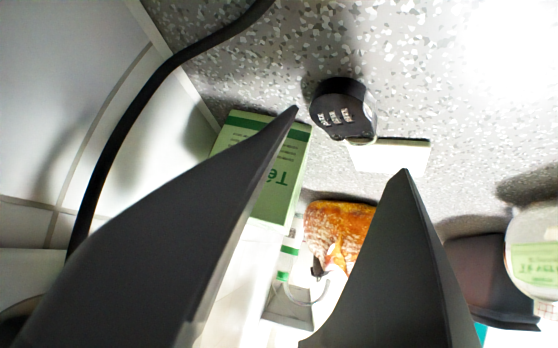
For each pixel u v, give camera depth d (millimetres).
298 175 123
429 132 101
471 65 53
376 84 82
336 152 160
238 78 99
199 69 94
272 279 863
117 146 59
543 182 92
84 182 60
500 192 129
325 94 84
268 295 855
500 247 210
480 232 250
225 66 90
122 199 84
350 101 83
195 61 88
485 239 242
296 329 727
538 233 102
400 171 78
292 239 495
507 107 61
